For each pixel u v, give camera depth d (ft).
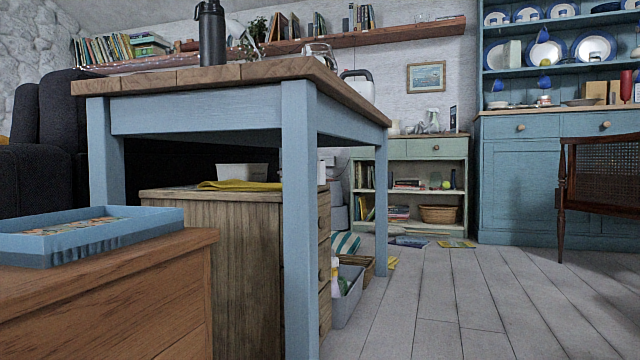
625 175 5.178
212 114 2.423
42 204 2.740
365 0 9.724
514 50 7.951
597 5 7.986
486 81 8.777
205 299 2.017
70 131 3.122
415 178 9.417
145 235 1.789
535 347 3.472
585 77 8.122
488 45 8.655
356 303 4.475
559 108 7.065
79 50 12.285
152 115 2.586
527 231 7.402
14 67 10.599
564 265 6.098
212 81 2.274
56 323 1.226
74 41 12.246
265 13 10.692
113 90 2.539
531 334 3.728
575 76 8.182
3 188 2.642
